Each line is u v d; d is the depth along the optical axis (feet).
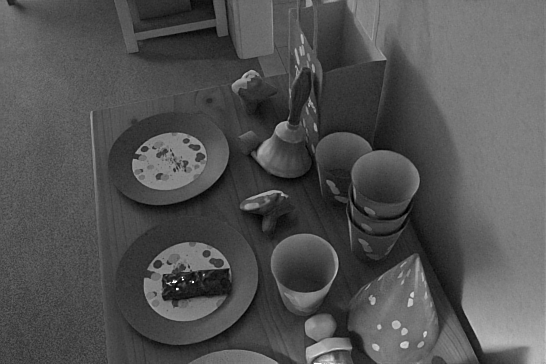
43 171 6.271
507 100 1.659
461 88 1.920
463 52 1.852
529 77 1.527
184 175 2.658
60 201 5.996
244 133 2.827
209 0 7.718
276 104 2.956
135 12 7.581
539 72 1.478
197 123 2.838
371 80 2.298
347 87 2.289
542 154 1.543
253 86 2.766
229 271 2.326
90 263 5.501
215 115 2.913
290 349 2.110
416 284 1.835
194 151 2.753
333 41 2.664
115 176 2.621
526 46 1.509
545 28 1.412
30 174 6.247
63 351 4.923
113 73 7.321
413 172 2.044
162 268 2.340
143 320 2.165
